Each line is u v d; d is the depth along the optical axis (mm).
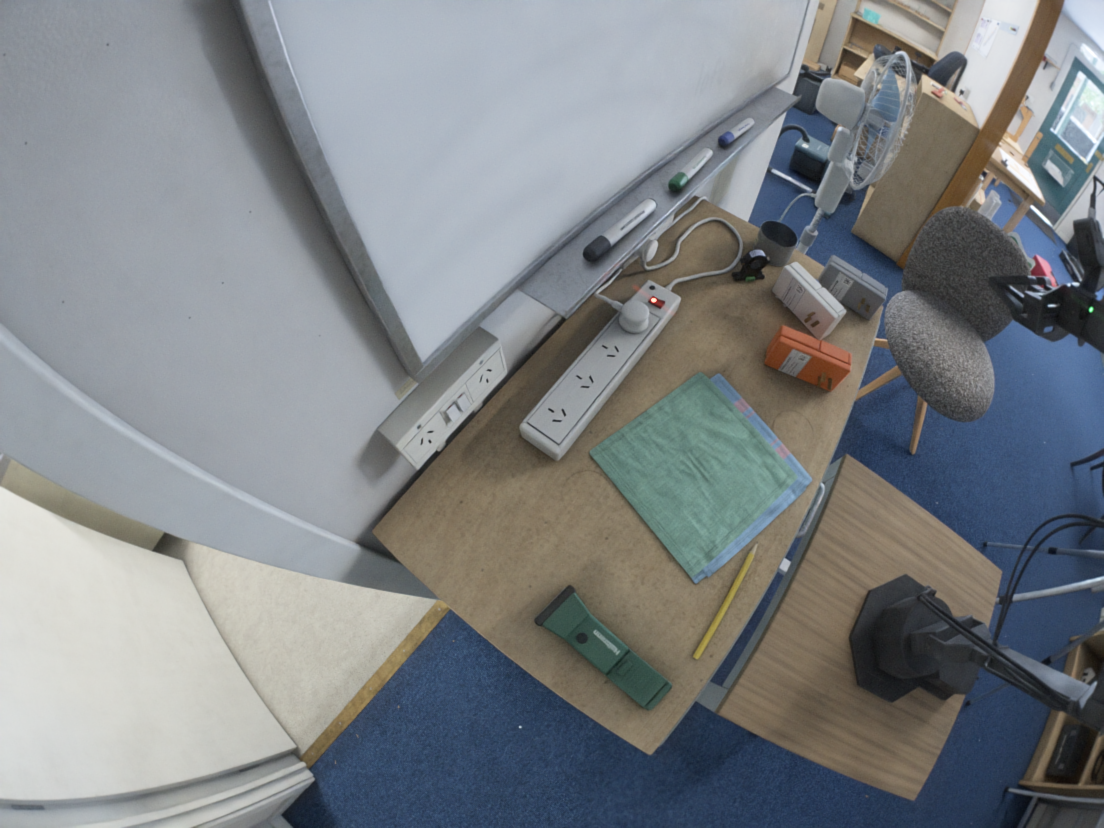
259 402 276
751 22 501
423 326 383
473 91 257
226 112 142
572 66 313
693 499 516
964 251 1020
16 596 336
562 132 367
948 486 1361
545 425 527
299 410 318
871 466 1414
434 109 244
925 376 1056
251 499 300
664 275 681
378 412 413
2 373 79
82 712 342
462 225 345
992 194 1458
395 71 200
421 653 1159
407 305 348
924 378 1058
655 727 400
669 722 402
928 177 1450
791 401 580
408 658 1150
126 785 308
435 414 447
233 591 1200
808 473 532
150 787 365
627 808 939
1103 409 1517
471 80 249
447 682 1122
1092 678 673
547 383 592
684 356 611
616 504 518
